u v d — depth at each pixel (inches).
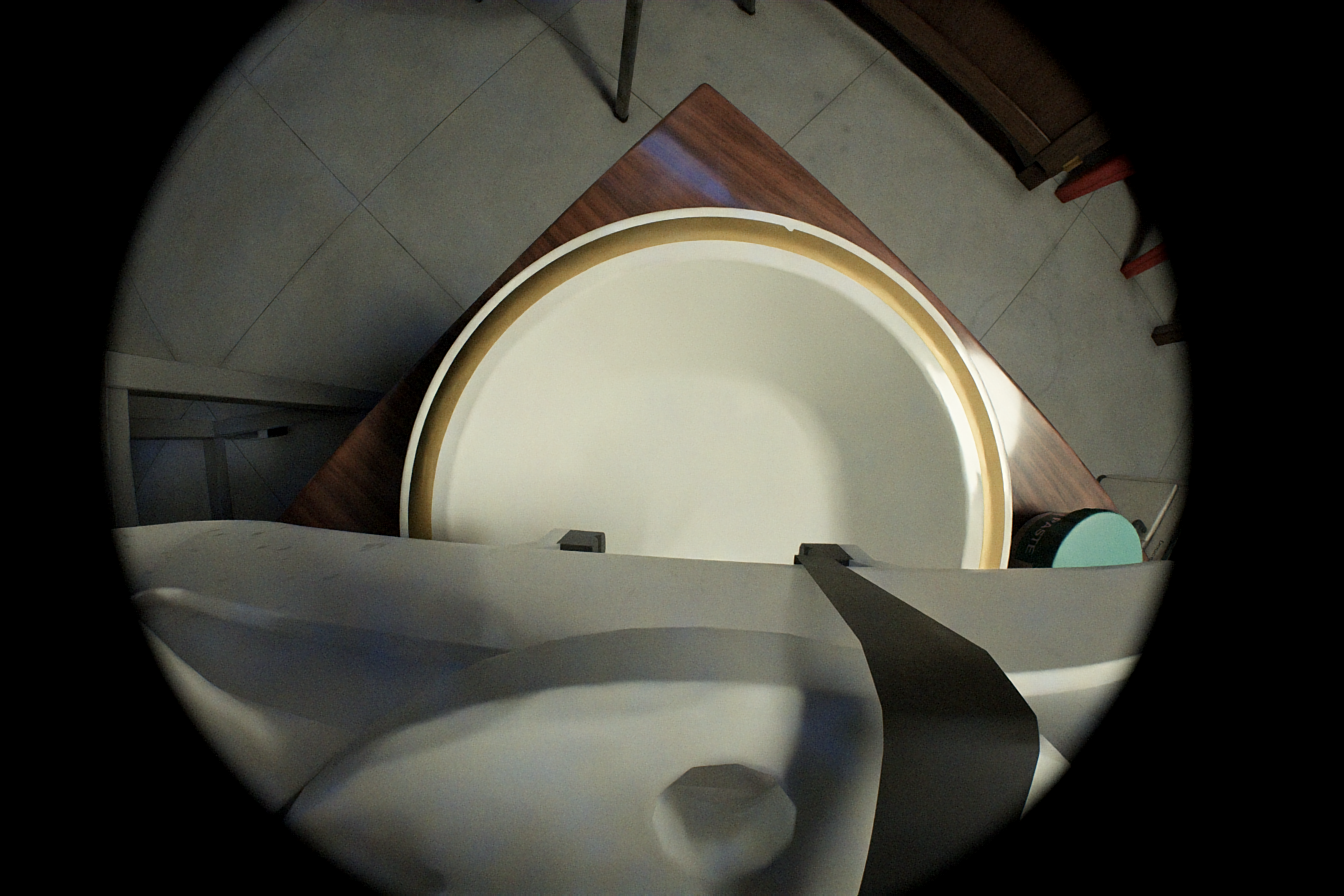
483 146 39.60
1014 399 8.97
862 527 8.16
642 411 8.75
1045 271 38.49
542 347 7.28
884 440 7.74
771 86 39.40
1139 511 28.84
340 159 39.82
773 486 8.67
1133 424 37.89
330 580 2.47
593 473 8.72
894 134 39.10
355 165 39.76
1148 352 38.07
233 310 39.52
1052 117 30.96
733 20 39.68
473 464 7.19
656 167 9.23
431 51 40.04
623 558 3.09
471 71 39.89
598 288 7.07
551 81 39.72
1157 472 37.68
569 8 39.96
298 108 40.11
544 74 39.75
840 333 7.38
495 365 7.01
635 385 8.64
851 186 38.99
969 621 2.17
